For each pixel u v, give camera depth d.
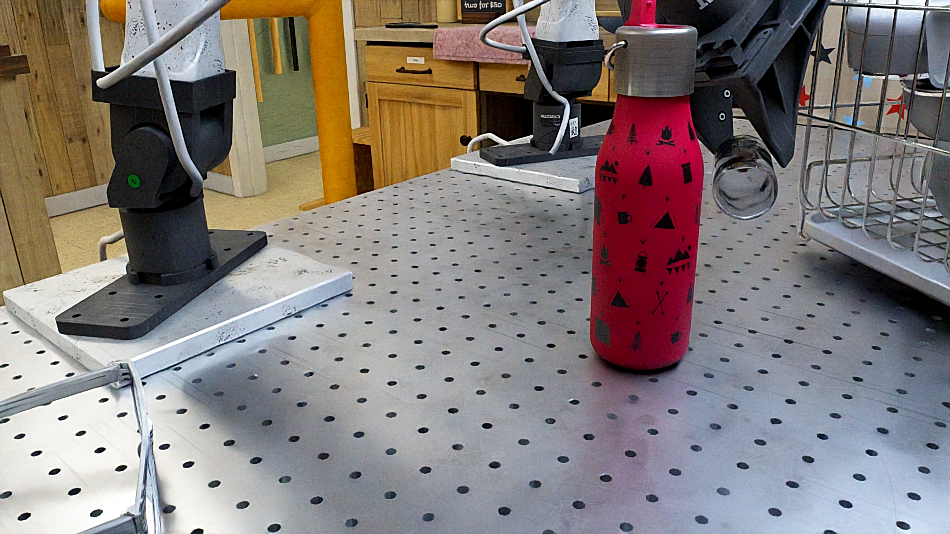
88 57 3.546
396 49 2.181
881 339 0.489
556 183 0.858
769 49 0.433
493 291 0.585
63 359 0.493
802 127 1.183
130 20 0.481
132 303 0.515
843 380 0.441
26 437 0.405
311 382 0.458
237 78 3.604
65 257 3.008
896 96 1.108
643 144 0.407
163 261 0.540
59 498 0.355
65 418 0.428
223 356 0.493
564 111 0.915
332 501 0.351
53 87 3.447
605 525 0.330
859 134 1.124
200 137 0.514
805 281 0.587
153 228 0.530
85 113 3.595
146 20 0.435
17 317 0.560
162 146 0.493
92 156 3.669
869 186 0.539
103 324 0.483
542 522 0.334
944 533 0.315
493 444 0.392
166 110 0.469
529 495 0.352
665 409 0.419
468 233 0.721
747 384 0.441
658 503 0.343
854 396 0.424
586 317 0.536
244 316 0.517
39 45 3.354
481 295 0.578
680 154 0.407
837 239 0.594
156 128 0.498
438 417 0.418
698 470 0.365
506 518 0.337
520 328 0.522
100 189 3.721
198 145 0.509
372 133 2.359
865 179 0.875
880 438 0.384
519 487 0.358
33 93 3.380
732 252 0.653
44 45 3.372
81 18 3.478
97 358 0.460
